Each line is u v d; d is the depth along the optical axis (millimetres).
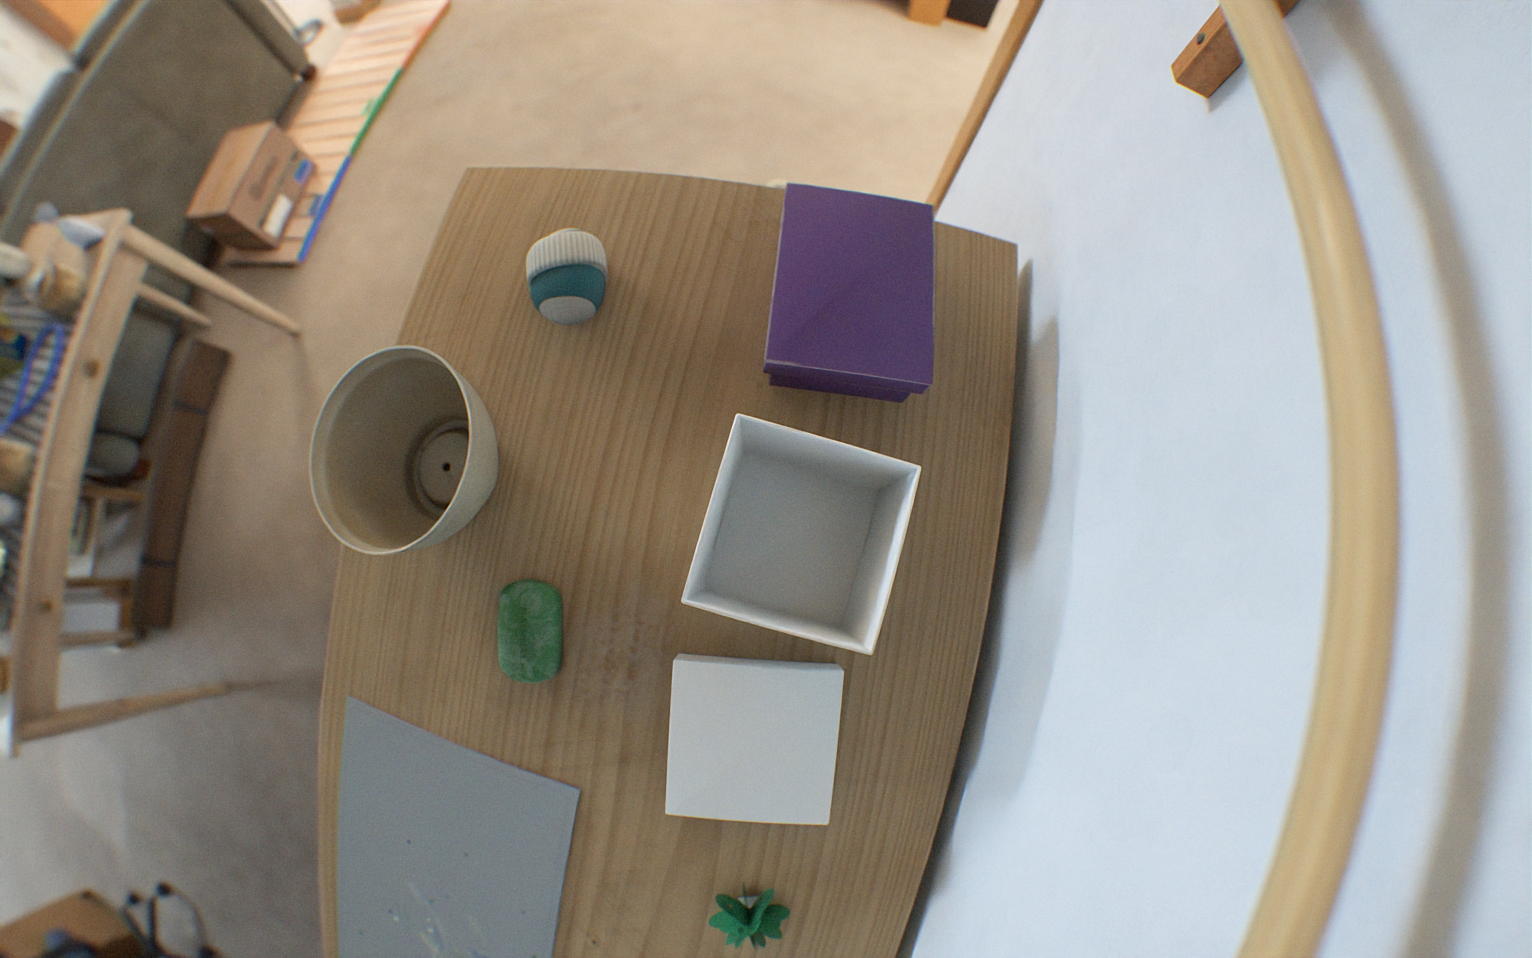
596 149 1491
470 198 481
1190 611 213
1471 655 75
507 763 409
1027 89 493
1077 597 322
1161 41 242
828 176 1469
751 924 360
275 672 1277
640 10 1592
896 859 396
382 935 376
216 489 1356
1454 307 88
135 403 1244
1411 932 65
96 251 674
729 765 385
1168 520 244
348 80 1546
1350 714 57
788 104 1511
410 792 400
